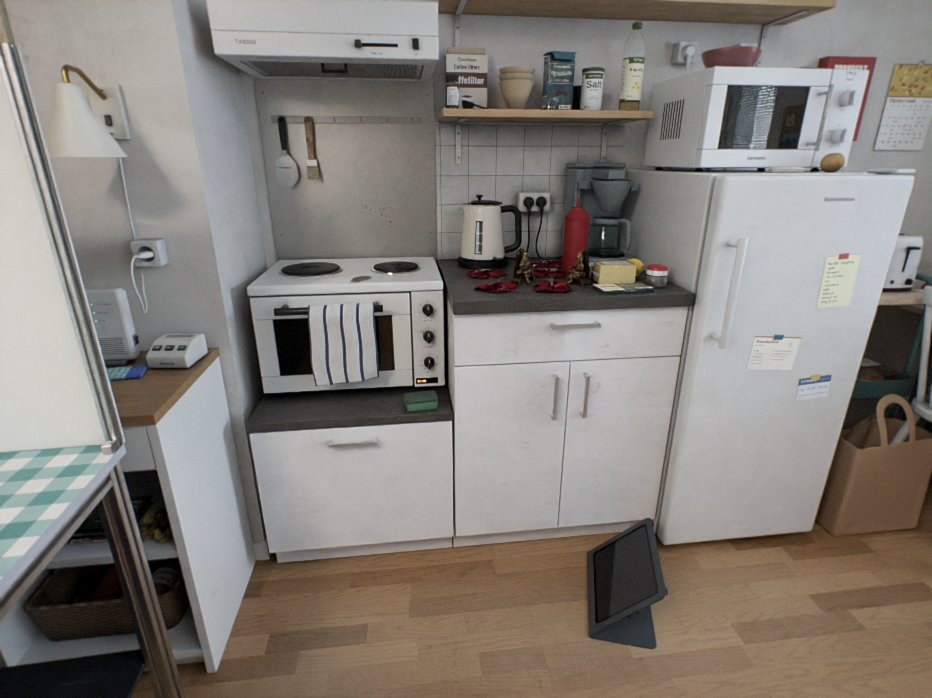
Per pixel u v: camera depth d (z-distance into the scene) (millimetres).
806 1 1538
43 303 855
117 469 952
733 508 1656
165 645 1107
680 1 1496
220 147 1404
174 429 1131
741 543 1744
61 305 860
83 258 1294
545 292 1425
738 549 1717
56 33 1128
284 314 1398
